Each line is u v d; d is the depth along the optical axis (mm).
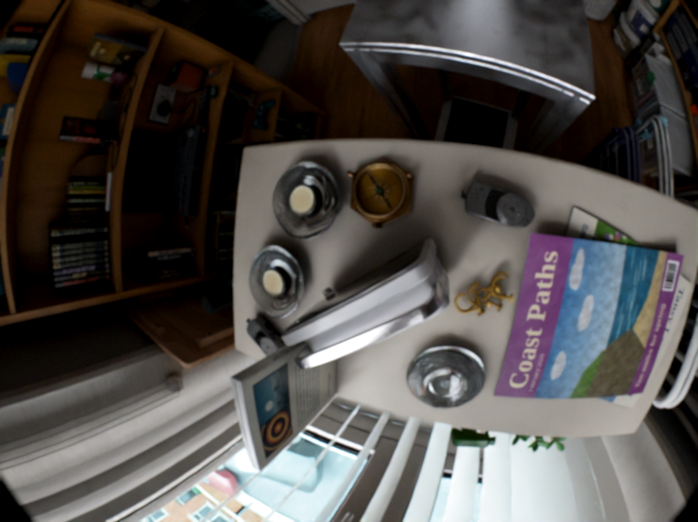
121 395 380
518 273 270
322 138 1368
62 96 326
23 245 317
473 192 262
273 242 400
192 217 788
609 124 746
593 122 790
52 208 413
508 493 295
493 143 825
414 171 308
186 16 2009
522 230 264
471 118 845
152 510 196
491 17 203
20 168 261
